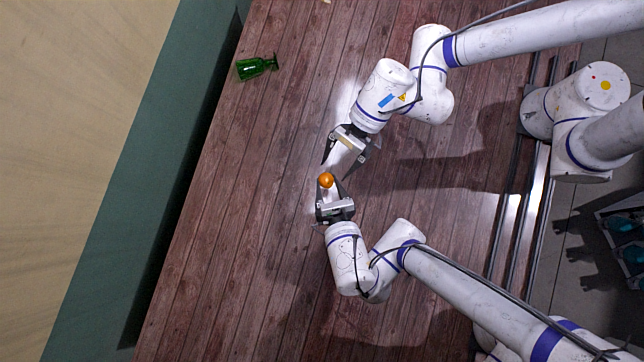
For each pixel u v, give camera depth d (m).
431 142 1.369
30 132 0.950
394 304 1.289
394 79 0.842
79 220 1.248
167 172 1.791
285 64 1.409
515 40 0.790
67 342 1.394
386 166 1.356
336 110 1.385
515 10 1.443
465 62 0.892
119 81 1.236
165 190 1.829
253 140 1.368
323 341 1.271
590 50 2.384
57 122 1.028
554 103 1.192
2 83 0.837
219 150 1.362
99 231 1.382
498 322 0.656
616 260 2.202
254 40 1.422
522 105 1.349
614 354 0.511
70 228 1.215
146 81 1.390
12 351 1.123
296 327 1.277
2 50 0.815
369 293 0.951
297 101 1.389
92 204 1.292
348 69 1.407
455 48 0.879
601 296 2.173
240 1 2.044
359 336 1.274
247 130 1.373
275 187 1.344
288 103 1.388
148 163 1.587
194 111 1.885
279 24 1.431
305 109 1.385
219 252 1.311
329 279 1.300
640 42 2.393
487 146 1.368
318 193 1.071
